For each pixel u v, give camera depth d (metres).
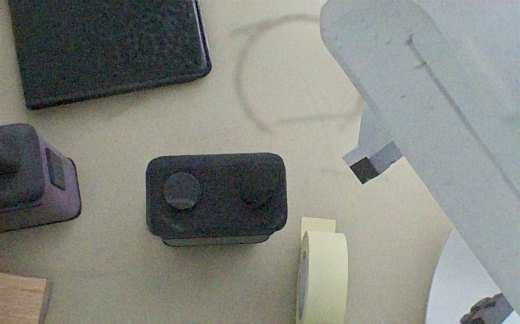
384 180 0.492
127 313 0.466
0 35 0.483
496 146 0.294
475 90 0.288
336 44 0.321
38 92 0.467
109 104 0.483
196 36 0.486
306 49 0.499
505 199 0.299
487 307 0.366
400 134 0.321
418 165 0.322
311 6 0.504
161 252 0.473
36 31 0.472
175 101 0.487
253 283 0.475
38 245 0.467
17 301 0.442
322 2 0.505
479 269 0.478
